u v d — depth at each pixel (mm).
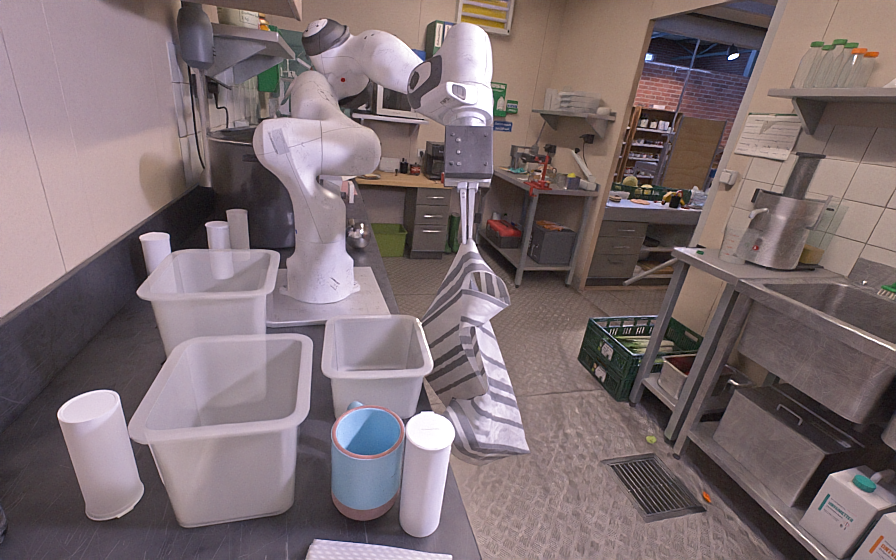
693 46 13800
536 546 1422
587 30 3465
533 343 2691
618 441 1937
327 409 629
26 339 569
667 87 7911
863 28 1683
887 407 1247
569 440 1909
